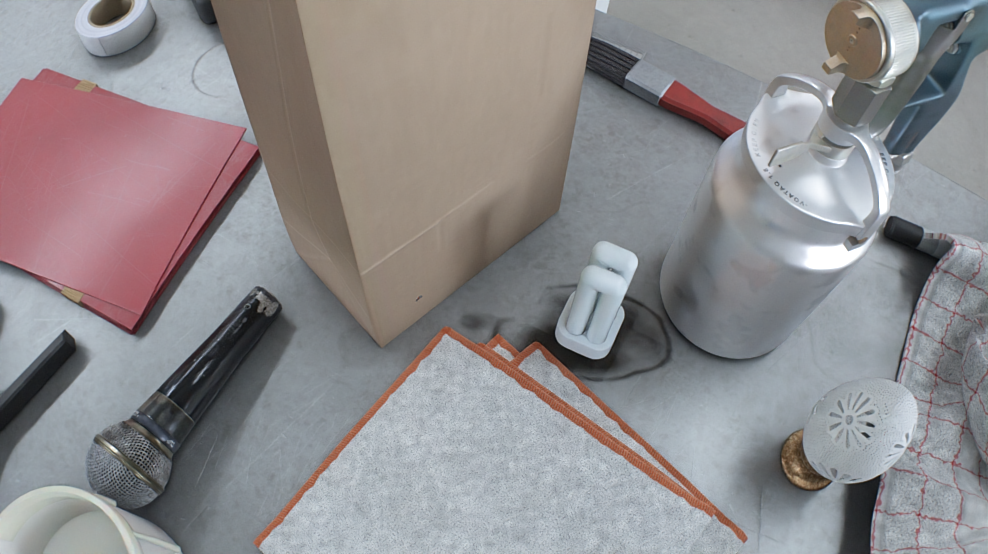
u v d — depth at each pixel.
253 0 0.267
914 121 0.327
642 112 0.535
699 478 0.404
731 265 0.362
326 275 0.448
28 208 0.486
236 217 0.491
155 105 0.543
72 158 0.507
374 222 0.335
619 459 0.402
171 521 0.391
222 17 0.293
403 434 0.411
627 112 0.535
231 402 0.428
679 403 0.427
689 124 0.530
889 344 0.443
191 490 0.401
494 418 0.415
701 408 0.425
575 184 0.503
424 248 0.389
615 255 0.359
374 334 0.427
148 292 0.453
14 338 0.446
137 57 0.570
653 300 0.460
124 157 0.507
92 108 0.531
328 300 0.461
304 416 0.424
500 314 0.456
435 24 0.252
